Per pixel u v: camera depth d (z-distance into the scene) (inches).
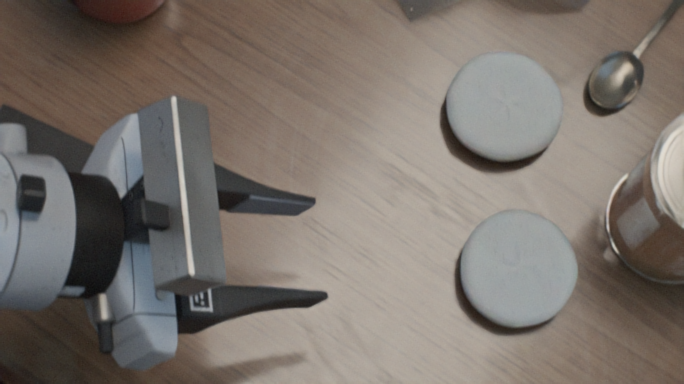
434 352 39.61
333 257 40.04
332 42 41.45
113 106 40.63
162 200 31.39
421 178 40.70
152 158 31.75
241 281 39.73
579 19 42.07
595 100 41.11
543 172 40.96
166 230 31.19
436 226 40.41
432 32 41.70
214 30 41.32
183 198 31.11
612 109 41.51
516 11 42.01
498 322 39.22
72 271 32.15
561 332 39.95
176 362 39.12
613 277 40.39
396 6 41.82
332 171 40.59
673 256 38.26
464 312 39.91
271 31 41.41
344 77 41.23
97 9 40.18
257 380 39.15
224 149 40.54
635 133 41.39
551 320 40.01
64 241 31.54
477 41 41.72
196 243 30.96
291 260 39.95
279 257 39.95
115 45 41.04
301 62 41.26
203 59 41.10
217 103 40.83
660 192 36.52
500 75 40.65
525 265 39.43
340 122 40.93
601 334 40.01
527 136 40.28
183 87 40.88
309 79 41.16
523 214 39.83
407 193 40.58
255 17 41.48
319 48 41.39
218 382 39.07
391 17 41.73
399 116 41.07
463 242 40.36
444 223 40.45
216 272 31.16
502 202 40.69
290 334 39.48
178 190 31.18
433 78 41.39
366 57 41.41
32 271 31.37
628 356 39.91
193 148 31.70
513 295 39.22
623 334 40.04
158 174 31.58
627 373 39.81
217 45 41.22
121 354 33.40
